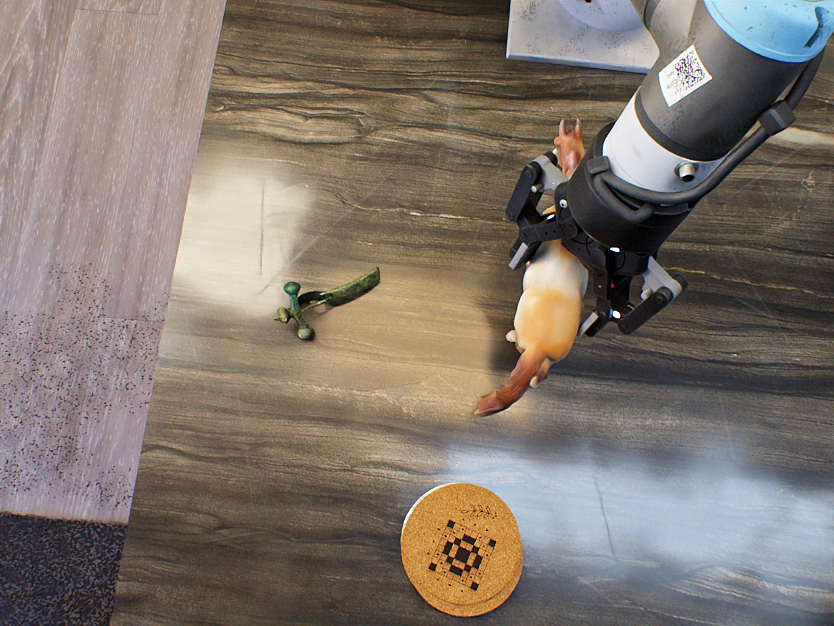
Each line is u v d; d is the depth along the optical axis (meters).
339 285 0.697
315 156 0.727
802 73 0.387
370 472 0.658
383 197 0.718
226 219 0.711
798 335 0.690
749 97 0.362
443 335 0.687
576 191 0.470
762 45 0.336
